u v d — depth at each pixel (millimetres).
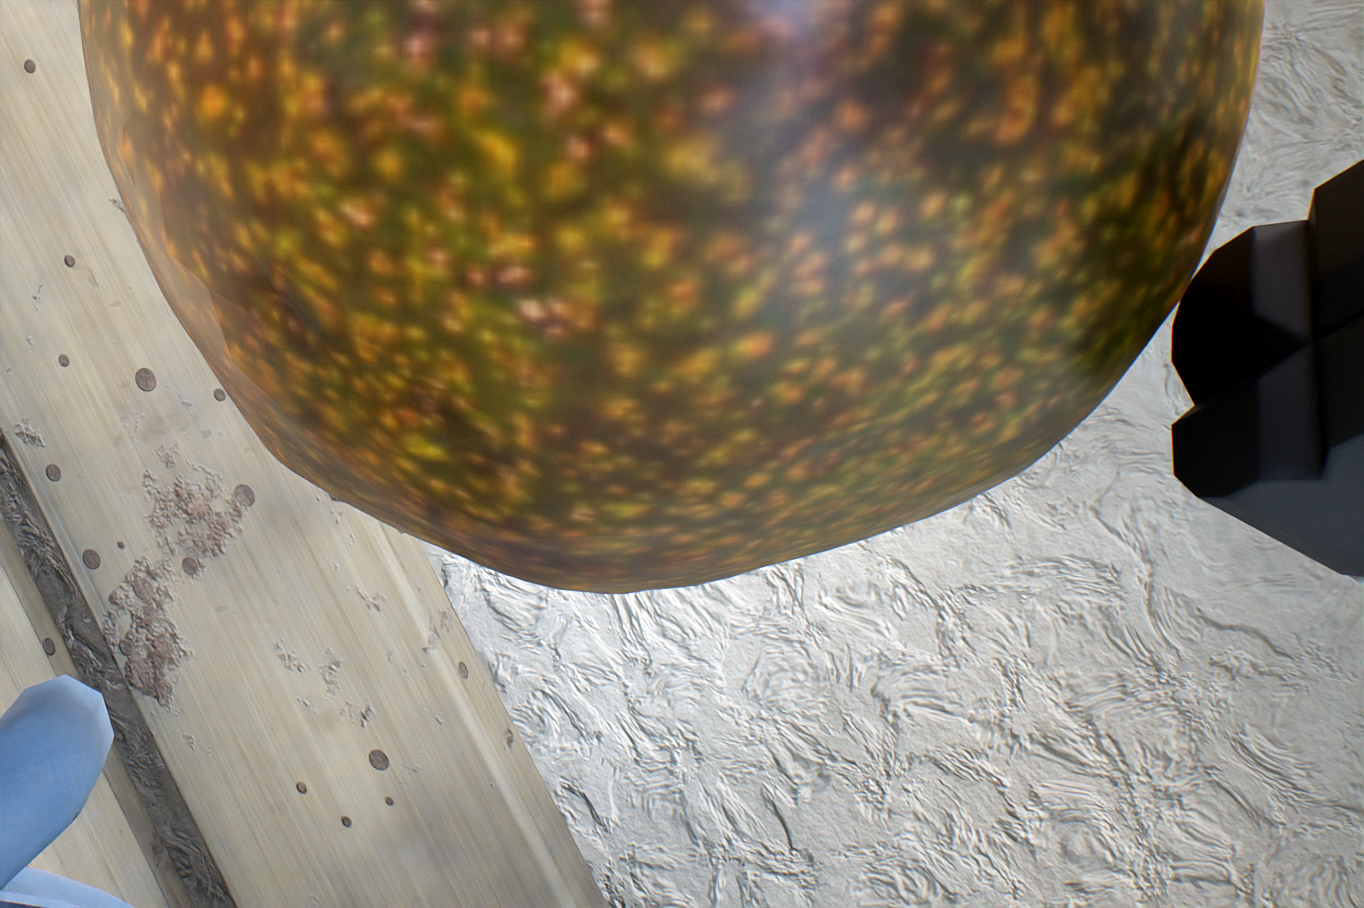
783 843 464
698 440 95
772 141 84
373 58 90
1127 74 88
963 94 85
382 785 444
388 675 439
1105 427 414
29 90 467
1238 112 98
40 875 256
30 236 473
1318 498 97
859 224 87
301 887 459
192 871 556
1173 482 408
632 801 482
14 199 474
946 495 108
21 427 483
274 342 104
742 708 464
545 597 486
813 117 84
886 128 85
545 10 85
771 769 462
